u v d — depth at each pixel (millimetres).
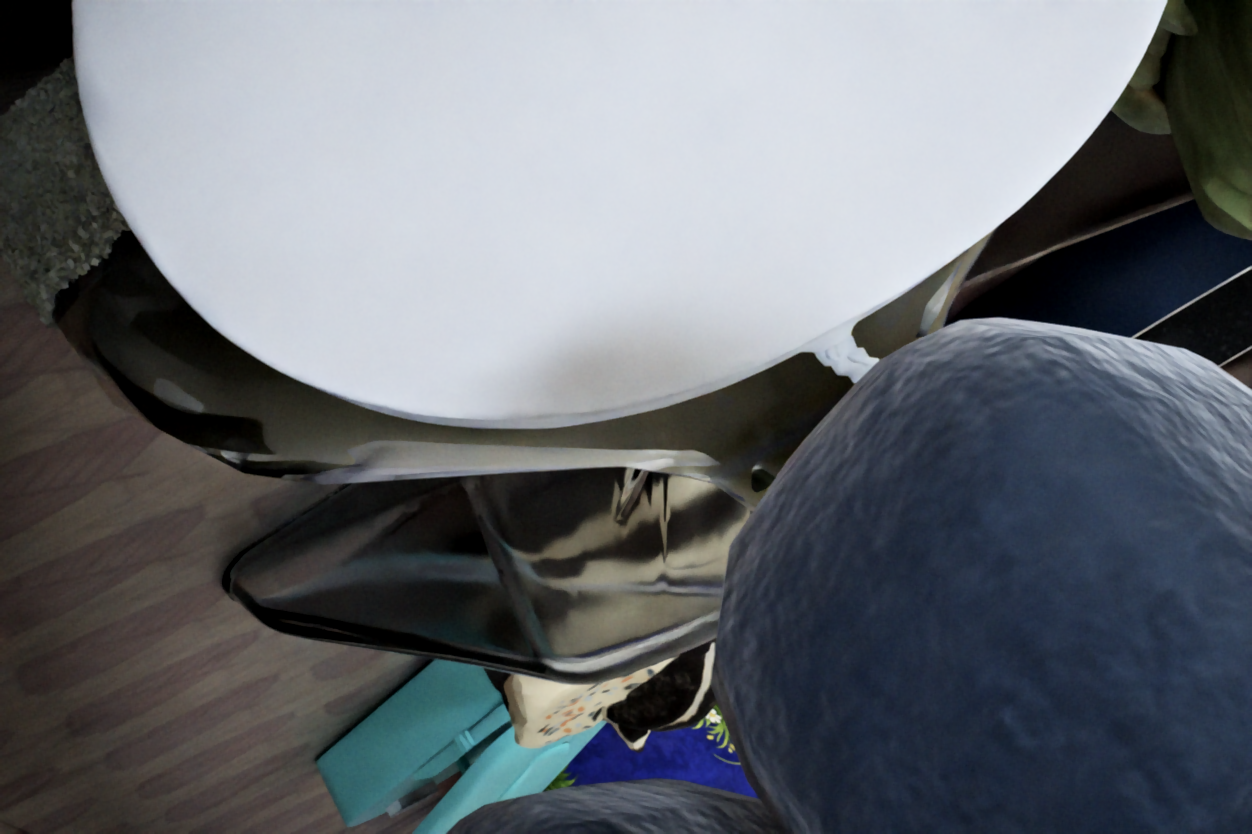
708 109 131
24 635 501
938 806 77
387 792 823
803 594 80
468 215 129
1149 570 75
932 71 132
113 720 620
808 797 79
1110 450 77
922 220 130
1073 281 699
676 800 90
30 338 354
